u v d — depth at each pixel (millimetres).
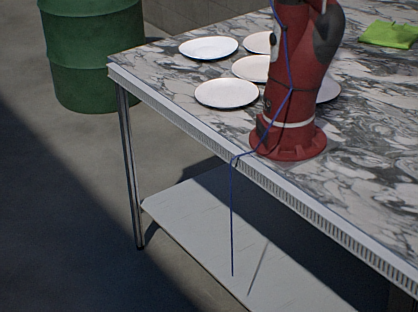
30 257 2728
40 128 3626
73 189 3127
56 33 3503
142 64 2210
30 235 2848
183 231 2480
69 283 2590
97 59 3537
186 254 2711
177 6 4459
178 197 2662
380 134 1782
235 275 2270
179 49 2232
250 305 2150
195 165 3265
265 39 2335
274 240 2419
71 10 3382
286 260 2326
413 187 1574
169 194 2682
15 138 3544
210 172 2805
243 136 1780
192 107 1946
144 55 2272
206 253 2371
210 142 1815
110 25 3463
